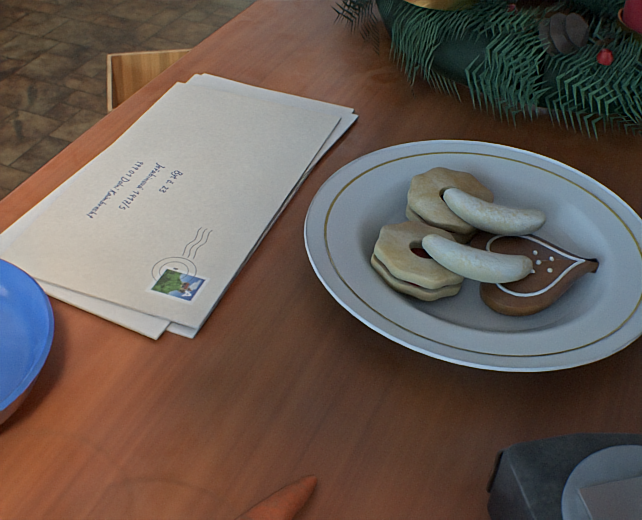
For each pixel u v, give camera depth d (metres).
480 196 0.408
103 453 0.303
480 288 0.371
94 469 0.297
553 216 0.415
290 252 0.396
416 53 0.507
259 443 0.312
